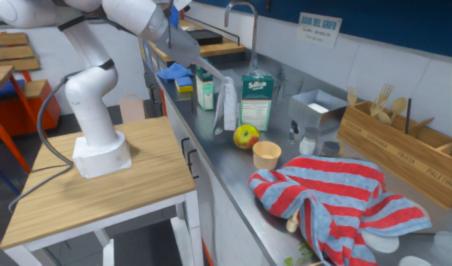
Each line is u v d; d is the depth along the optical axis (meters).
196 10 1.888
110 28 2.372
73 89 0.534
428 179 0.489
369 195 0.435
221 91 0.612
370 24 0.668
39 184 0.618
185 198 0.634
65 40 2.260
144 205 0.584
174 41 0.480
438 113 0.572
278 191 0.399
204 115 0.800
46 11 0.491
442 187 0.468
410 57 0.597
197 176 0.901
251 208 0.474
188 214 0.677
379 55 0.666
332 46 0.795
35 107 2.083
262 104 0.659
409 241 0.415
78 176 0.654
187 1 0.452
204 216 1.008
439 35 0.534
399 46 0.611
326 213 0.356
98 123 0.600
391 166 0.556
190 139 0.876
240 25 1.321
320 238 0.337
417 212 0.422
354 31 0.716
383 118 0.537
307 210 0.373
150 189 0.614
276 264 0.381
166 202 0.613
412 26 0.577
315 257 0.390
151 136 0.822
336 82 0.823
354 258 0.372
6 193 1.652
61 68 2.369
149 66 1.874
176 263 1.011
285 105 0.866
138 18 0.432
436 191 0.480
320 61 0.865
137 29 0.449
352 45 0.734
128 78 2.717
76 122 2.478
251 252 0.553
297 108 0.747
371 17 0.660
